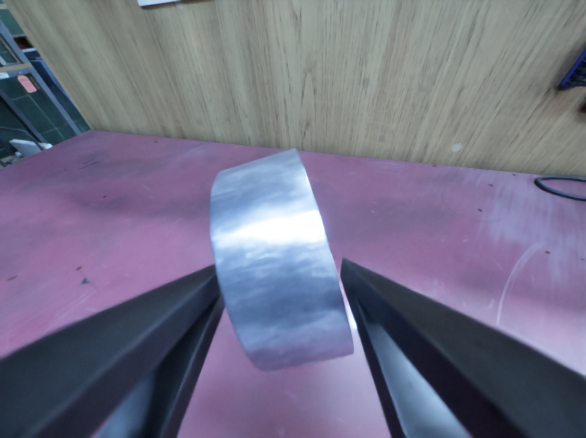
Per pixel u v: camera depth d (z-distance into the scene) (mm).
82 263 267
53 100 1485
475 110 317
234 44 352
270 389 169
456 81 301
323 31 307
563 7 234
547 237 258
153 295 59
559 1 232
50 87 1595
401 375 62
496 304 206
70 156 482
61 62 476
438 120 339
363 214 302
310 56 332
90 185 393
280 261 70
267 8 309
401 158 396
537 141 320
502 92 295
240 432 153
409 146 378
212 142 496
